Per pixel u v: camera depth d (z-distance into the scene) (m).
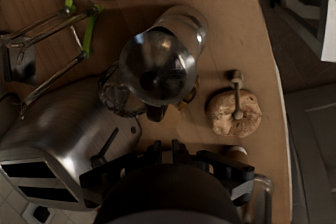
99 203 0.149
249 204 0.416
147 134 0.475
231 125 0.385
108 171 0.169
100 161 0.298
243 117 0.378
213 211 0.077
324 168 0.766
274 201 0.505
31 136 0.292
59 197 0.357
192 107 0.413
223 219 0.074
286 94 1.273
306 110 1.092
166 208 0.073
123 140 0.393
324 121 0.980
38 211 0.503
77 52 0.405
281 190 0.479
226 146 0.443
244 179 0.154
